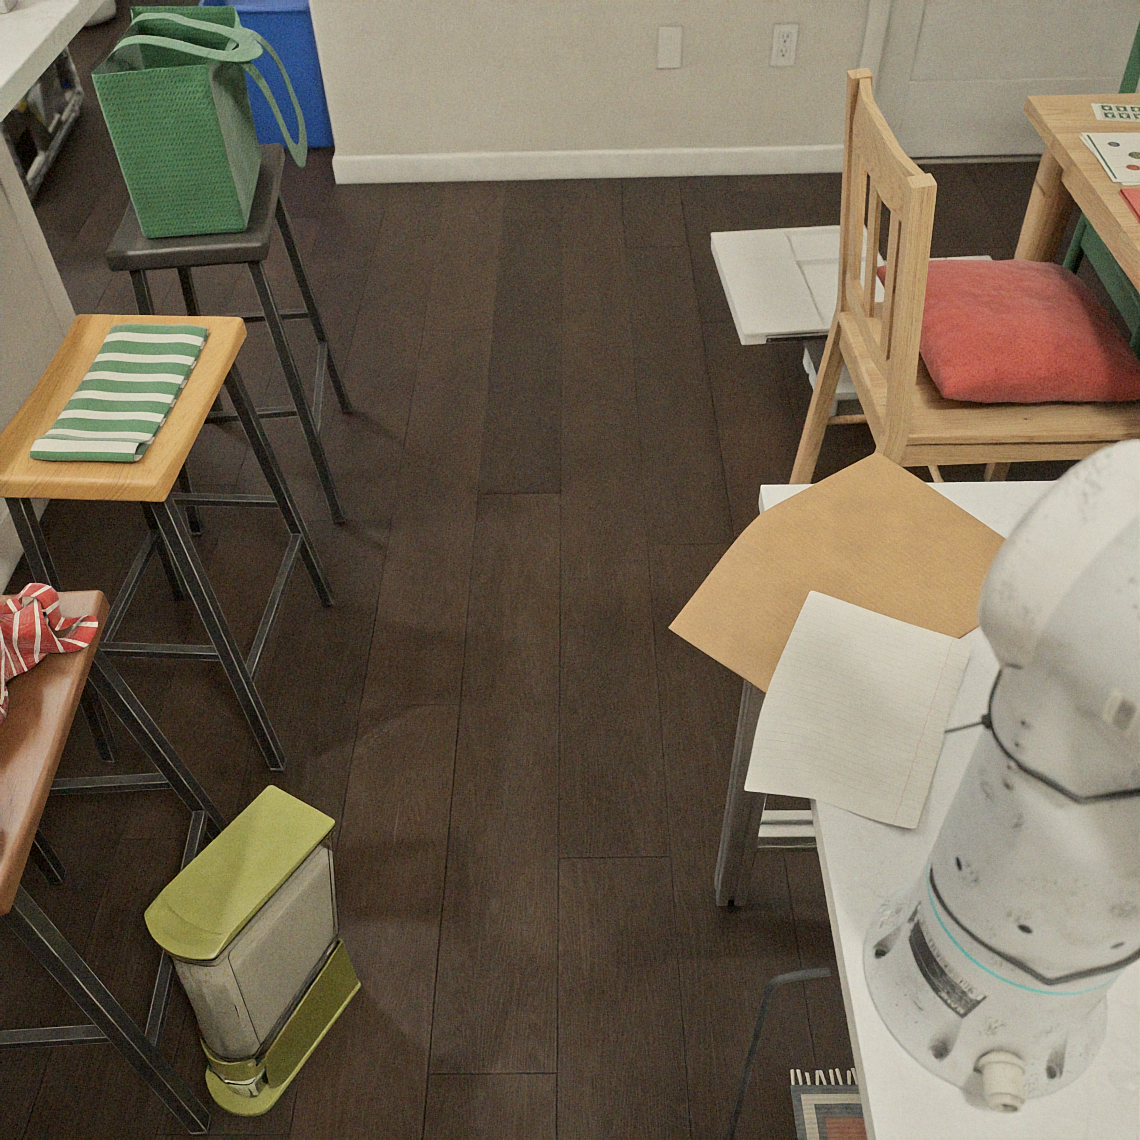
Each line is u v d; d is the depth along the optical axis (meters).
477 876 1.717
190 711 1.959
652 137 3.308
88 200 3.358
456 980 1.599
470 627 2.086
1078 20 3.135
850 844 0.821
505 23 3.072
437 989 1.591
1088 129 1.839
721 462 2.412
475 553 2.228
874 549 1.037
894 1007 0.718
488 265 3.030
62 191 3.404
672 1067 1.506
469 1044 1.534
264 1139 1.453
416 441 2.489
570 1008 1.567
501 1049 1.528
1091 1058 0.701
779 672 0.936
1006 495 1.091
